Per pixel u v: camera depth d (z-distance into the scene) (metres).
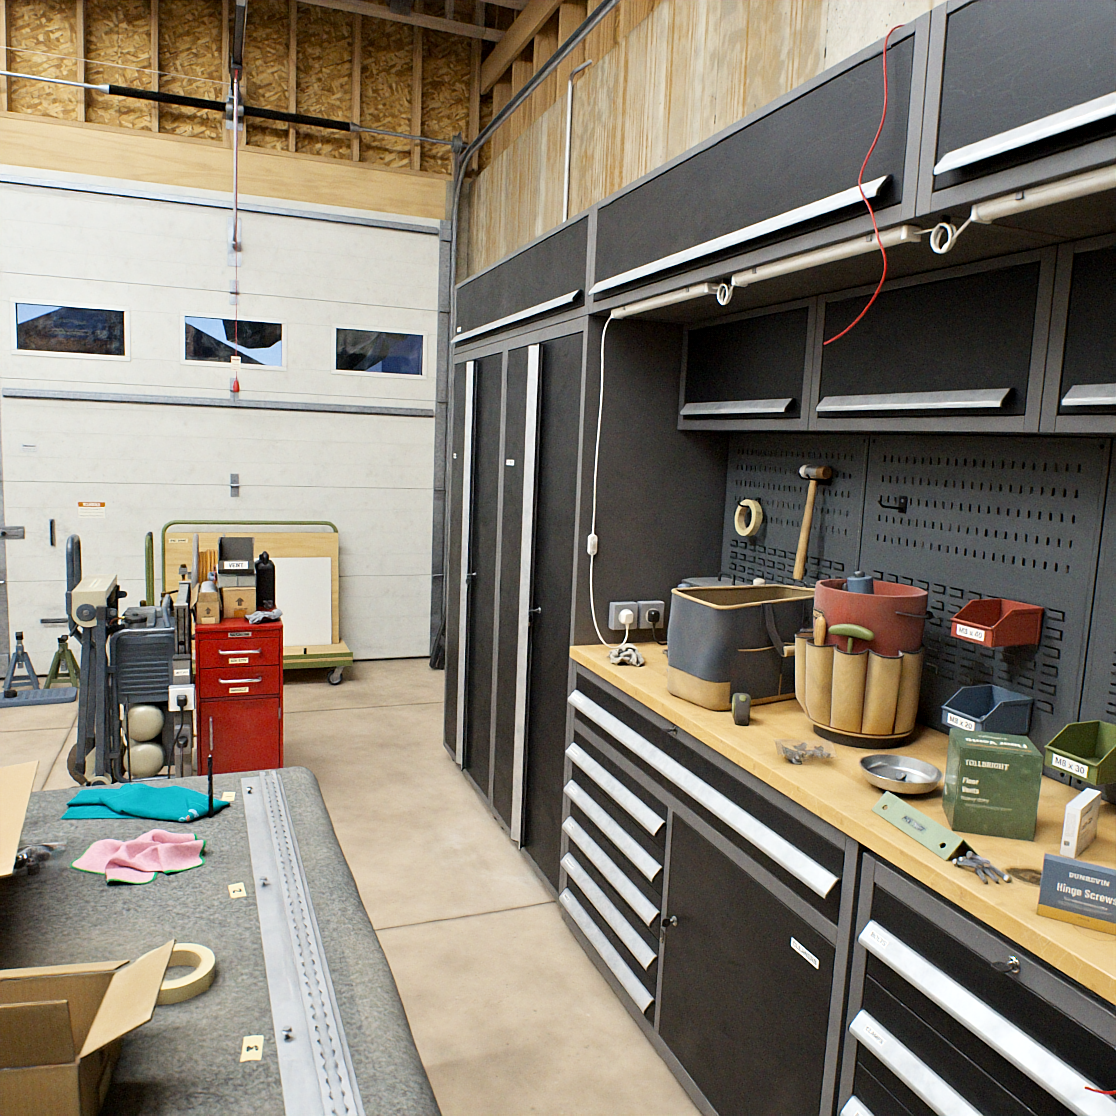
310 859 1.625
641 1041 2.345
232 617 3.591
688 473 2.842
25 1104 0.912
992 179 1.265
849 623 1.881
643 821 2.271
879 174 1.483
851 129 1.547
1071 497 1.723
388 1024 1.179
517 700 3.213
